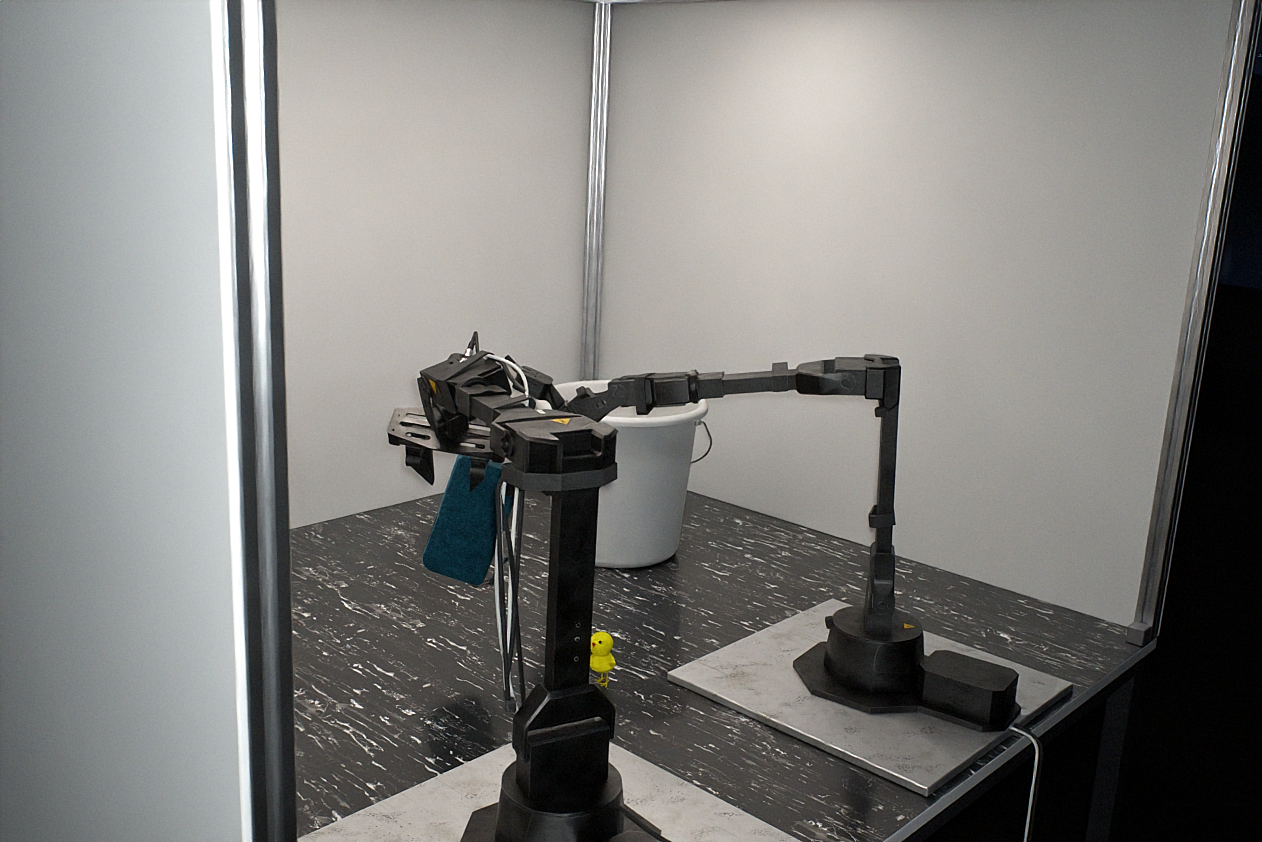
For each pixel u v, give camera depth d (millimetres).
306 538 2143
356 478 2268
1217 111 1692
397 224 2220
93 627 796
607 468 1149
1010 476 2022
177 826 751
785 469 2342
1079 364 1912
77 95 694
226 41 589
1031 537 2012
